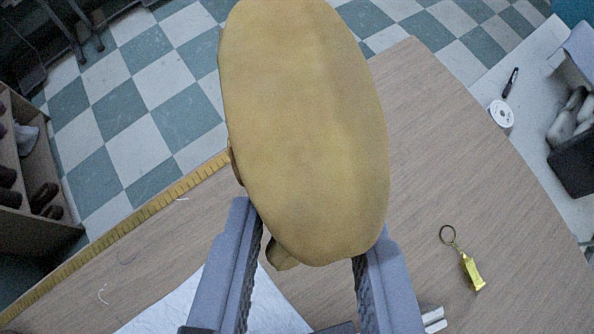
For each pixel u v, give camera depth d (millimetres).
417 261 365
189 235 377
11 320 322
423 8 1699
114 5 1747
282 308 348
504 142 419
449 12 1700
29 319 326
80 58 1523
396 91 446
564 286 339
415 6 1703
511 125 560
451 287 351
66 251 1213
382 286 74
